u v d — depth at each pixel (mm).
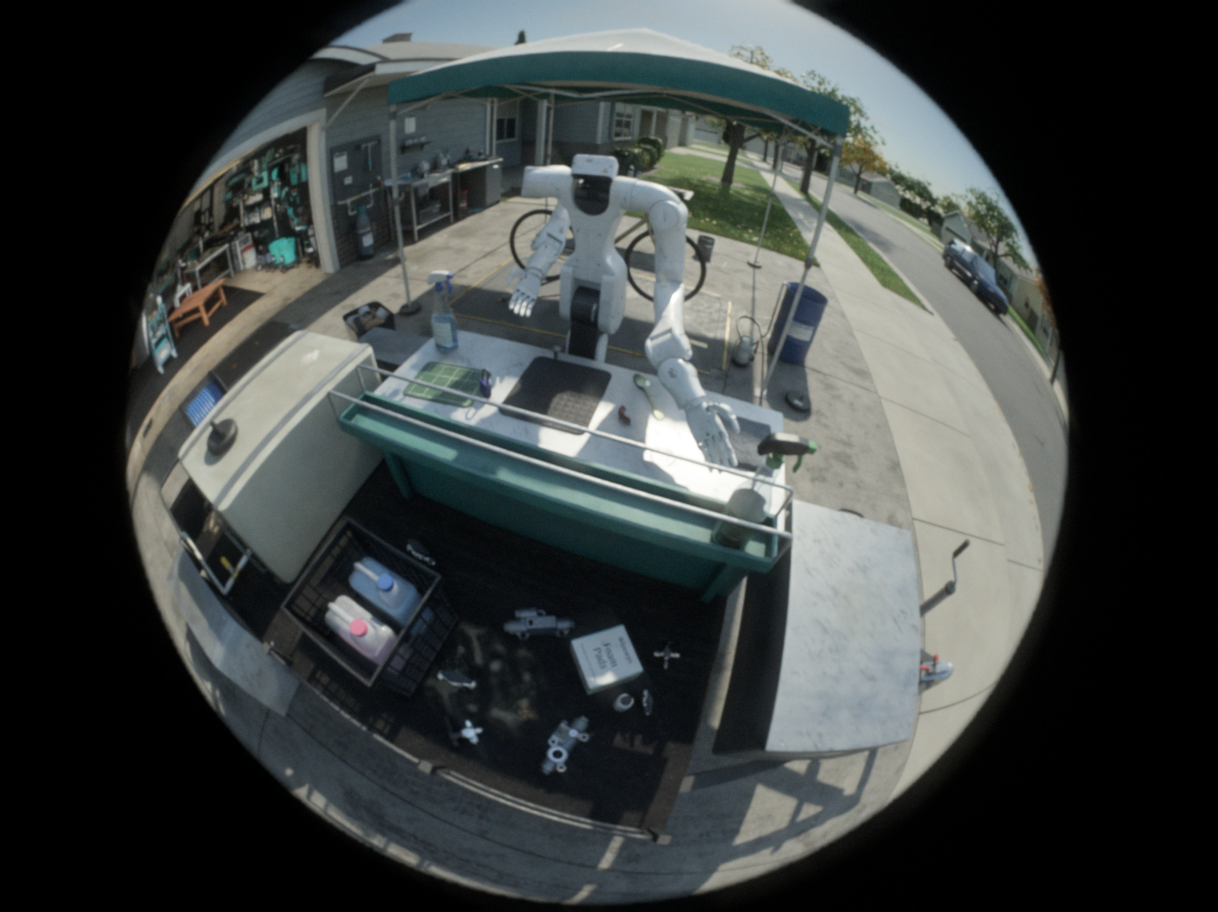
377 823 708
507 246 4500
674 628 1073
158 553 1163
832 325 3832
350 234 3965
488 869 660
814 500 2104
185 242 4608
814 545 910
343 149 3124
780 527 897
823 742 544
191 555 909
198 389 2345
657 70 1505
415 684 842
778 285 4421
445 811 879
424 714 813
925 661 928
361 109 2991
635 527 795
